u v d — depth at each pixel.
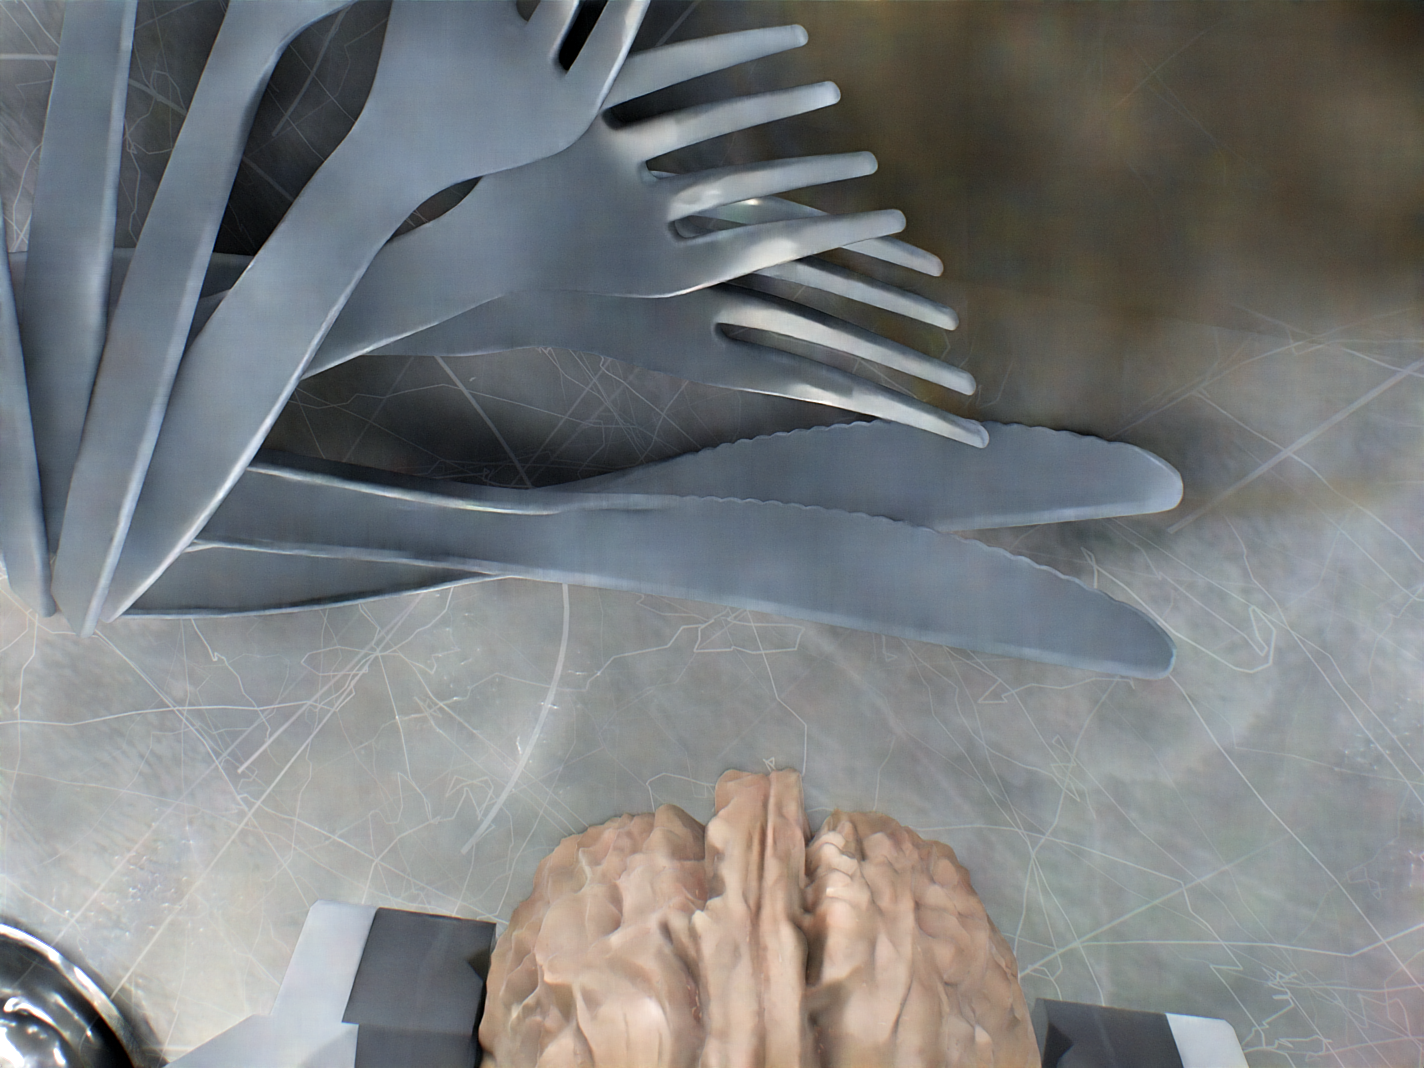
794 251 0.218
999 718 0.258
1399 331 0.211
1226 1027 0.167
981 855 0.269
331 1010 0.155
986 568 0.237
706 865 0.154
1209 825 0.249
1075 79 0.214
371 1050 0.155
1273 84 0.204
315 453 0.299
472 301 0.247
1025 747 0.258
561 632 0.290
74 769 0.363
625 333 0.253
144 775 0.354
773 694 0.275
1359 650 0.229
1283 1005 0.255
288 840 0.342
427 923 0.167
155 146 0.288
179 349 0.267
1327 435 0.220
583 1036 0.148
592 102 0.226
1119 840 0.257
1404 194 0.203
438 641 0.303
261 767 0.337
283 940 0.354
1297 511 0.223
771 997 0.144
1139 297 0.221
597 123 0.235
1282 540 0.228
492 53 0.235
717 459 0.259
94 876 0.374
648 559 0.260
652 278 0.241
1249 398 0.222
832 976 0.146
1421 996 0.245
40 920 0.388
